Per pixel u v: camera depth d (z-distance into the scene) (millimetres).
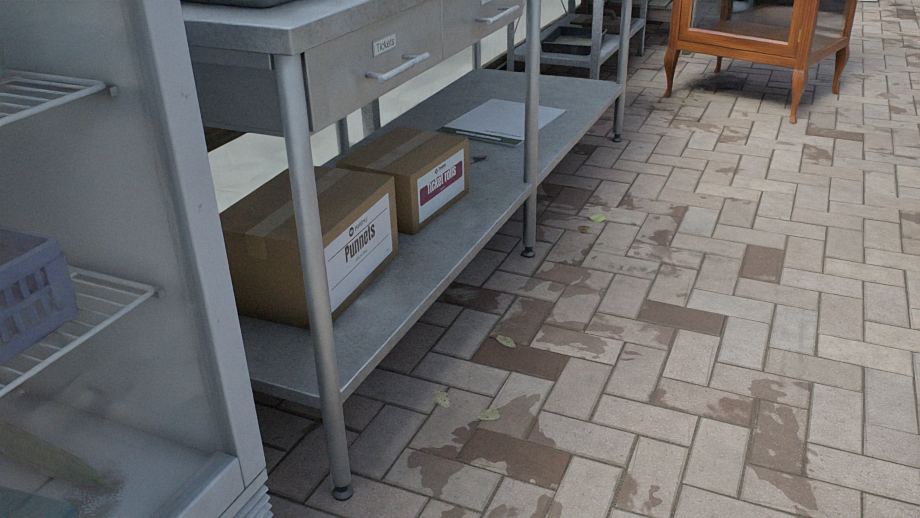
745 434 1676
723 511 1488
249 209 1654
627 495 1529
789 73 4088
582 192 2794
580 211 2661
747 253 2381
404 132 2177
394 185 1812
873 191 2770
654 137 3273
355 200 1686
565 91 3038
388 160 1994
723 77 4033
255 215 1627
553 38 3892
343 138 2454
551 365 1901
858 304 2120
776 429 1687
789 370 1869
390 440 1676
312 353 1541
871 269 2285
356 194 1713
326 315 1330
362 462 1618
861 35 4818
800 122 3419
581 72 4157
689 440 1664
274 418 1744
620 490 1544
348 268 1660
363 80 1309
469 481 1567
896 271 2273
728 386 1819
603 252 2404
